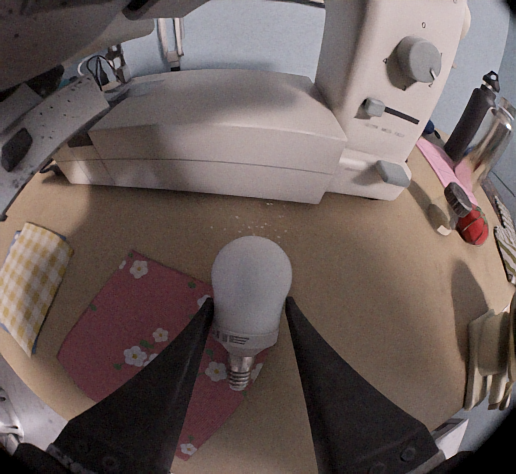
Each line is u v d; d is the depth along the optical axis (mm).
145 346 99
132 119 125
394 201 177
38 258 125
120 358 90
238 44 374
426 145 270
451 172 224
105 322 105
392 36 64
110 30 88
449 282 114
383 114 112
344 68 104
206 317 88
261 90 155
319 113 130
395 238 149
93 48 88
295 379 89
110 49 125
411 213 167
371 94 103
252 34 348
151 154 139
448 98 306
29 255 125
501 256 112
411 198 181
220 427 68
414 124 109
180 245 146
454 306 98
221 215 164
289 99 144
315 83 178
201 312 90
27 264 119
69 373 72
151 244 146
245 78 179
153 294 122
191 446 56
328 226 158
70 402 56
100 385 73
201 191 169
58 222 154
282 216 164
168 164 146
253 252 89
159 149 134
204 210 167
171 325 110
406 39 58
